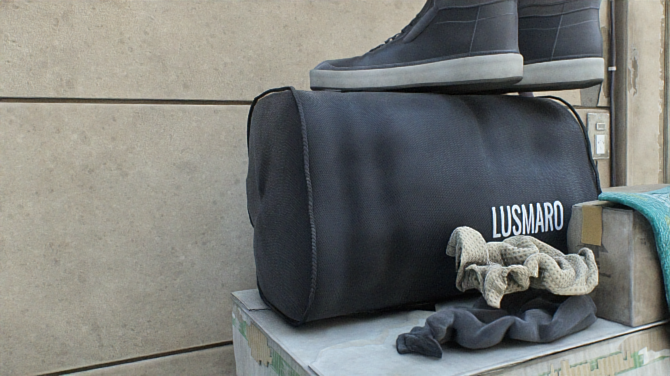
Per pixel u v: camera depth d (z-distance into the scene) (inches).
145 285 33.73
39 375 31.65
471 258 22.10
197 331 35.28
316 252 22.10
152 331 34.04
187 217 34.64
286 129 22.79
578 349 21.59
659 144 52.89
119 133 32.65
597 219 24.20
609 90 51.13
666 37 75.88
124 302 33.24
